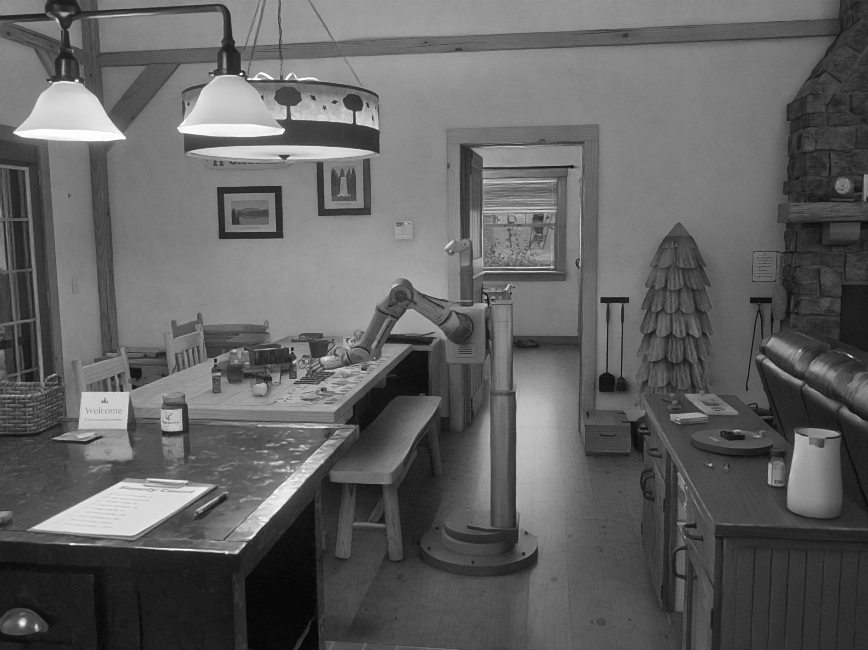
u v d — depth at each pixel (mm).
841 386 2631
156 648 1487
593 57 5376
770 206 5335
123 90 5874
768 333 5440
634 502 4305
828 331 5009
